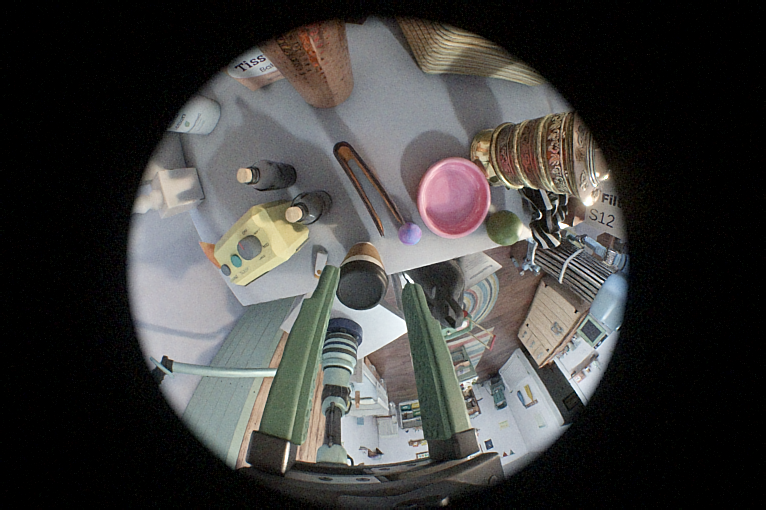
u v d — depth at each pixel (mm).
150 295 353
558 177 80
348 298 178
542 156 84
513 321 1957
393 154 194
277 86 122
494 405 2675
